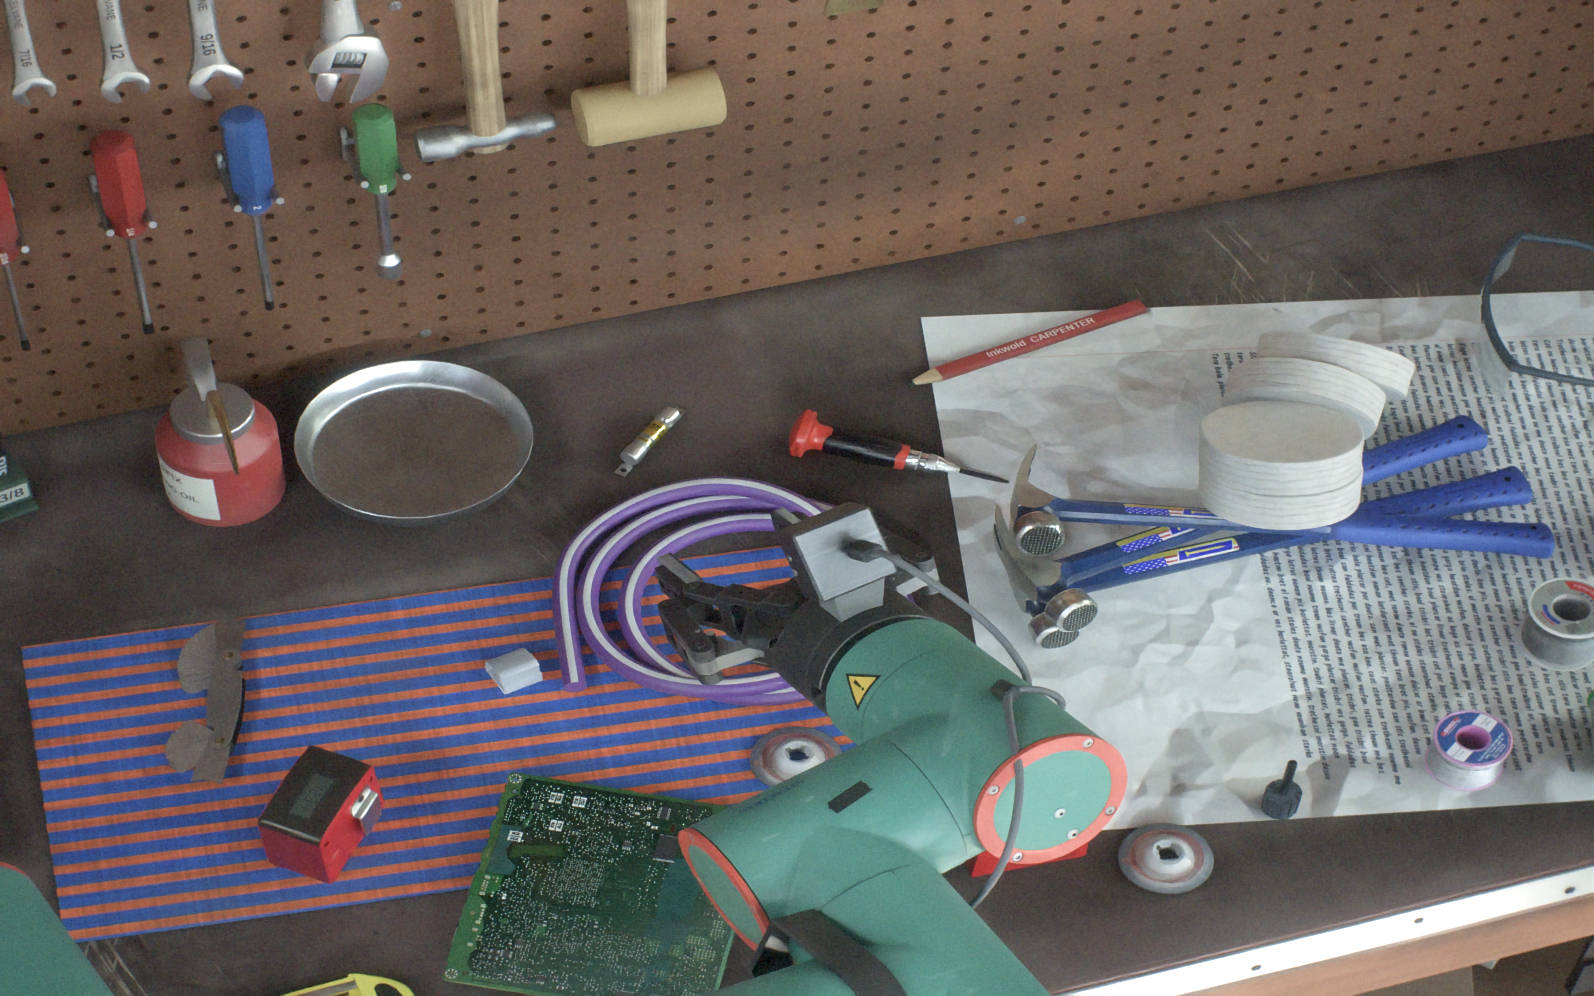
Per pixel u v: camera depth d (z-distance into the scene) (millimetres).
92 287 2287
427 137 2197
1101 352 2462
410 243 2343
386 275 2299
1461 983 2632
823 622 1779
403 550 2337
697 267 2453
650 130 2224
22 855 2173
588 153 2316
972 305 2490
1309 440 2286
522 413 2377
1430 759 2229
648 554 2319
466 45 2135
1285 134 2513
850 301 2490
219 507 2324
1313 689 2277
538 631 2293
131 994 2111
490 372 2440
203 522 2342
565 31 2208
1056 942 2151
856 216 2463
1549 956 2724
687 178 2367
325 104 2203
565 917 2133
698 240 2428
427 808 2201
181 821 2190
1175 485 2386
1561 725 2262
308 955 2132
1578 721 2264
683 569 1881
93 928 2137
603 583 2319
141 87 2083
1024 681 1724
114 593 2307
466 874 2170
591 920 2133
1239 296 2502
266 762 2221
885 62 2322
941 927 1614
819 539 1746
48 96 2124
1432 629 2311
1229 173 2534
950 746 1671
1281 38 2417
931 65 2338
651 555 2318
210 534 2342
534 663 2255
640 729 2244
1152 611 2316
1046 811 1677
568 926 2130
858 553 1738
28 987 1440
